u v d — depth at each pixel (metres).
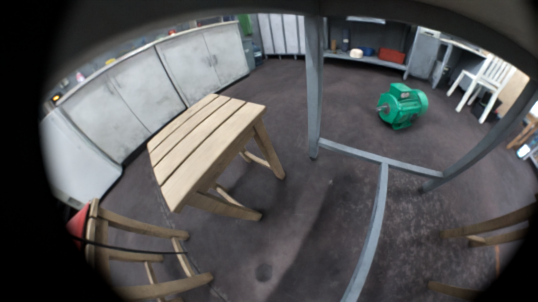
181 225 0.312
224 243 0.300
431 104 0.925
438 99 0.986
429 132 0.661
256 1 0.095
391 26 1.461
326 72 1.669
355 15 0.193
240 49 1.491
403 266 0.162
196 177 0.150
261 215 0.411
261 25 2.134
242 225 0.377
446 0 0.064
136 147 0.576
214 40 1.117
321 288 0.172
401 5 0.134
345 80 1.426
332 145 0.498
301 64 2.053
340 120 0.879
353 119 0.875
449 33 0.108
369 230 0.236
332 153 0.667
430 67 1.190
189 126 0.257
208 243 0.283
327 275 0.212
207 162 0.175
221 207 0.212
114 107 0.376
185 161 0.173
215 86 1.327
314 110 0.409
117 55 0.387
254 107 0.301
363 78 1.461
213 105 0.330
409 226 0.283
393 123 0.750
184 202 0.120
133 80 0.503
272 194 0.503
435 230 0.216
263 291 0.160
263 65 2.235
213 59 1.194
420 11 0.121
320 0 0.201
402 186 0.439
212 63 1.200
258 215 0.387
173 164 0.164
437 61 1.157
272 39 2.245
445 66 0.991
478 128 0.526
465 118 0.672
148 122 0.689
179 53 0.824
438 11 0.100
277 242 0.329
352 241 0.306
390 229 0.303
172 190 0.123
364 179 0.518
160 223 0.276
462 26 0.083
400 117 0.639
